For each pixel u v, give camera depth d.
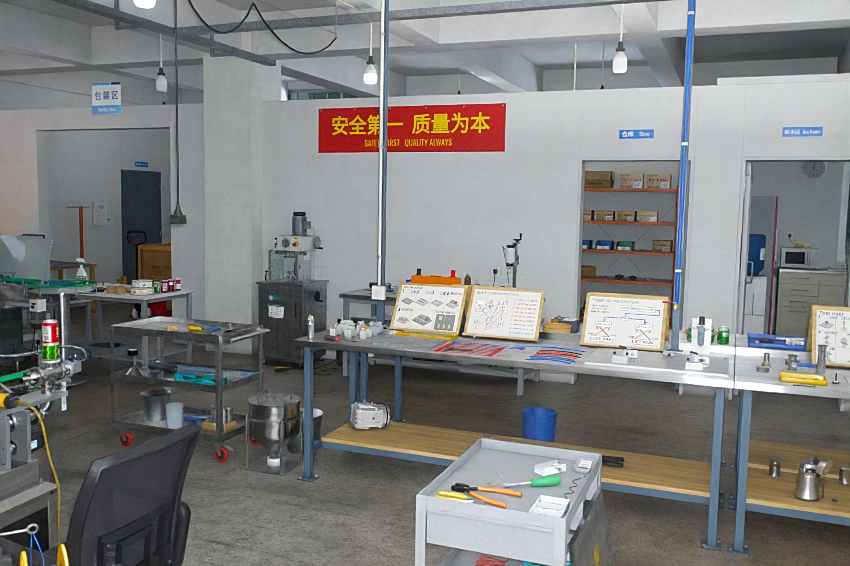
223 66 8.254
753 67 10.369
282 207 8.374
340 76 10.197
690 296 6.917
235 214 8.352
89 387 6.871
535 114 7.290
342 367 7.893
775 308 10.388
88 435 5.491
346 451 5.231
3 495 2.999
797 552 3.830
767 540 3.962
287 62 9.002
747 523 4.171
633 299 4.539
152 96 13.060
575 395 6.911
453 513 2.292
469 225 7.618
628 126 6.992
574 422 6.050
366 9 6.215
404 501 4.388
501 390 7.045
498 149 7.444
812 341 4.130
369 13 6.074
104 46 8.972
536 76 11.043
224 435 4.963
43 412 3.230
